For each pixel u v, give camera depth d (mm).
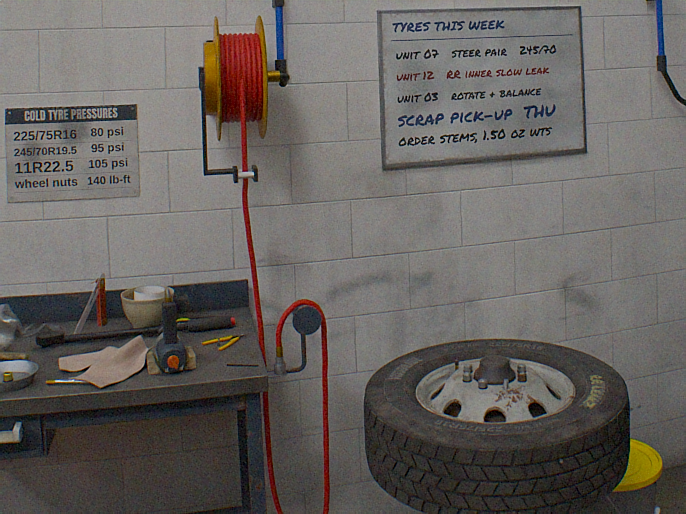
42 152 2441
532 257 2867
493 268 2824
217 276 2564
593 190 2952
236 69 2270
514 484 1754
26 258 2406
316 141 2685
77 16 2503
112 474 2422
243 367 2020
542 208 2891
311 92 2692
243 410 2448
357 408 2656
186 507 2476
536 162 2896
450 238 2788
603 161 2971
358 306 2683
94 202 2477
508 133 2858
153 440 2466
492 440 1798
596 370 2163
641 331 2970
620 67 3017
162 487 2461
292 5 2695
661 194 3031
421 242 2759
